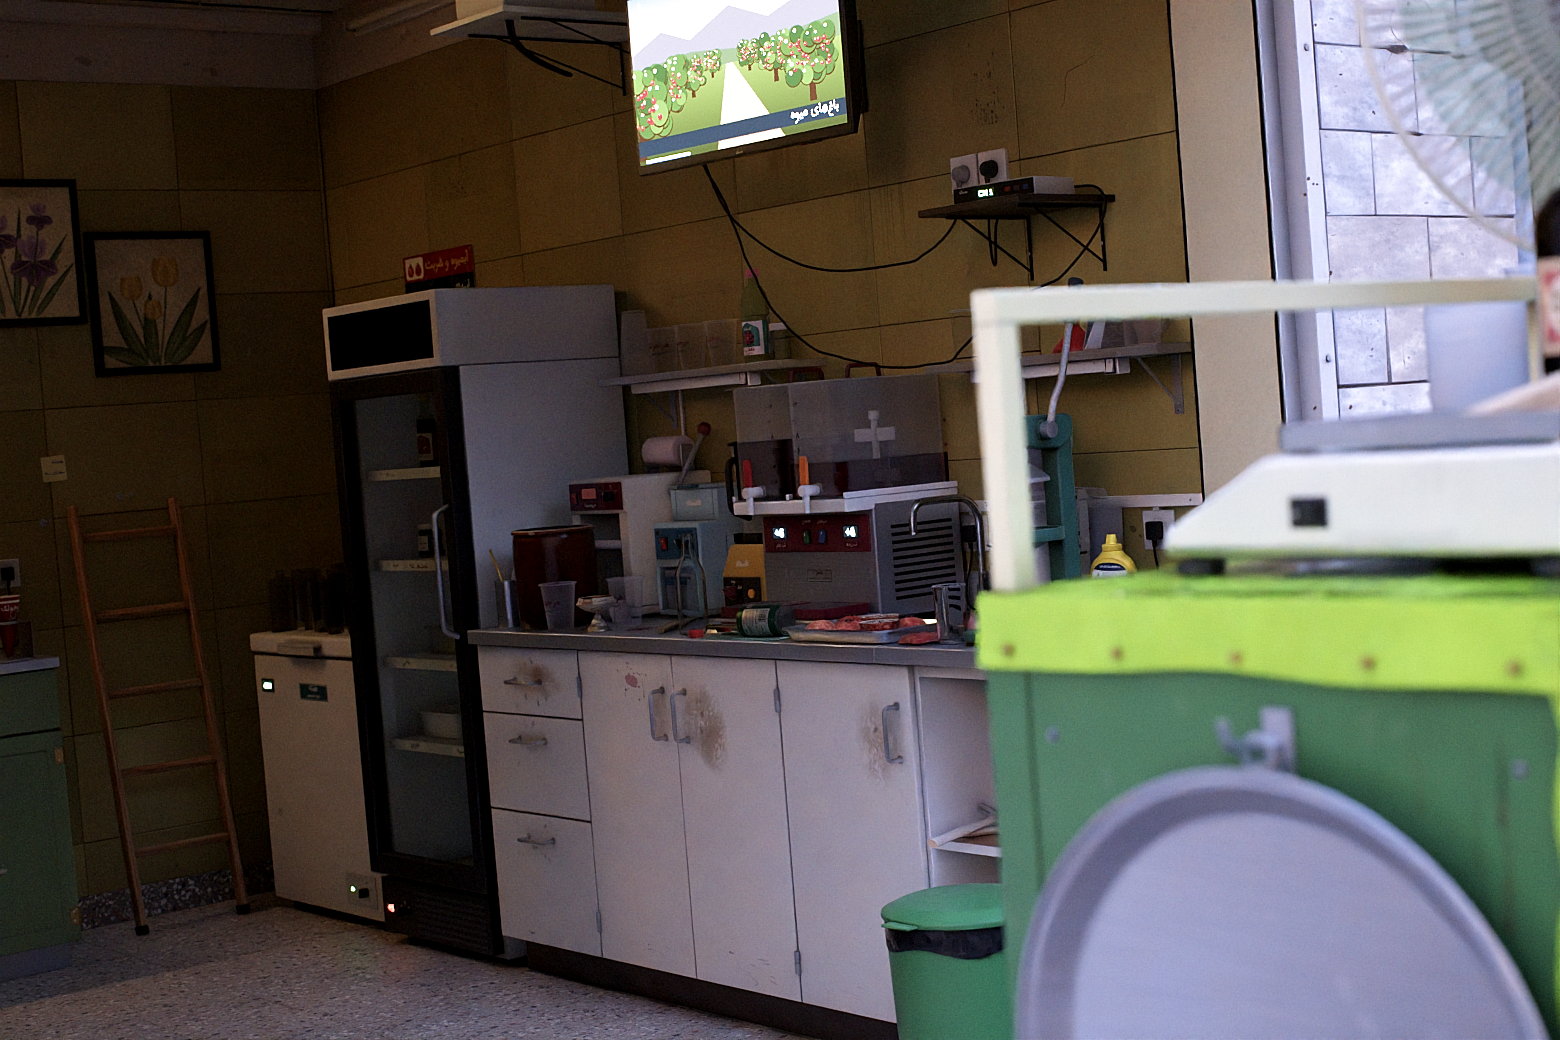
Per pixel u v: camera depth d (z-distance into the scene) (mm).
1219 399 4347
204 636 7145
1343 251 4215
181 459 7104
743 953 5116
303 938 6523
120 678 6964
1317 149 4169
